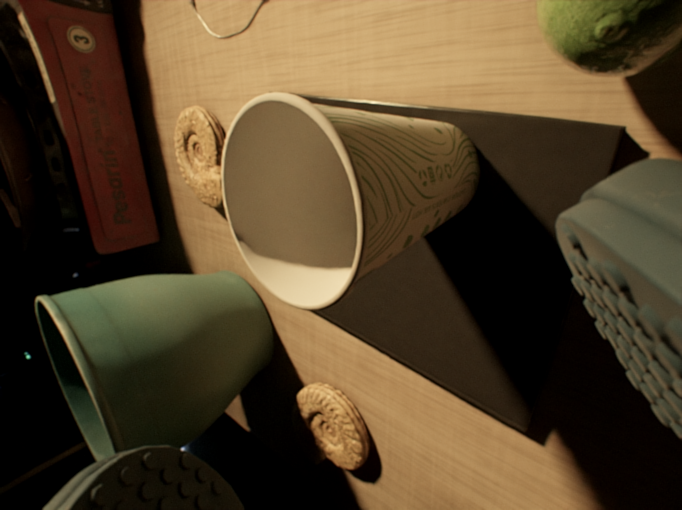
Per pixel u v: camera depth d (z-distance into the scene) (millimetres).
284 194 186
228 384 351
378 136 137
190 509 68
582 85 169
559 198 180
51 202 467
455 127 201
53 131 428
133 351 292
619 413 196
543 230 188
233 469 1246
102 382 270
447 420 275
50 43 393
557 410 218
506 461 251
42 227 3956
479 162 200
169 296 337
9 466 1305
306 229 192
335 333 335
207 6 330
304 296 158
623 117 162
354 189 116
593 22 114
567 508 230
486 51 192
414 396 291
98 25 419
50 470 1253
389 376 303
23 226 431
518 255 200
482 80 197
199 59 359
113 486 60
